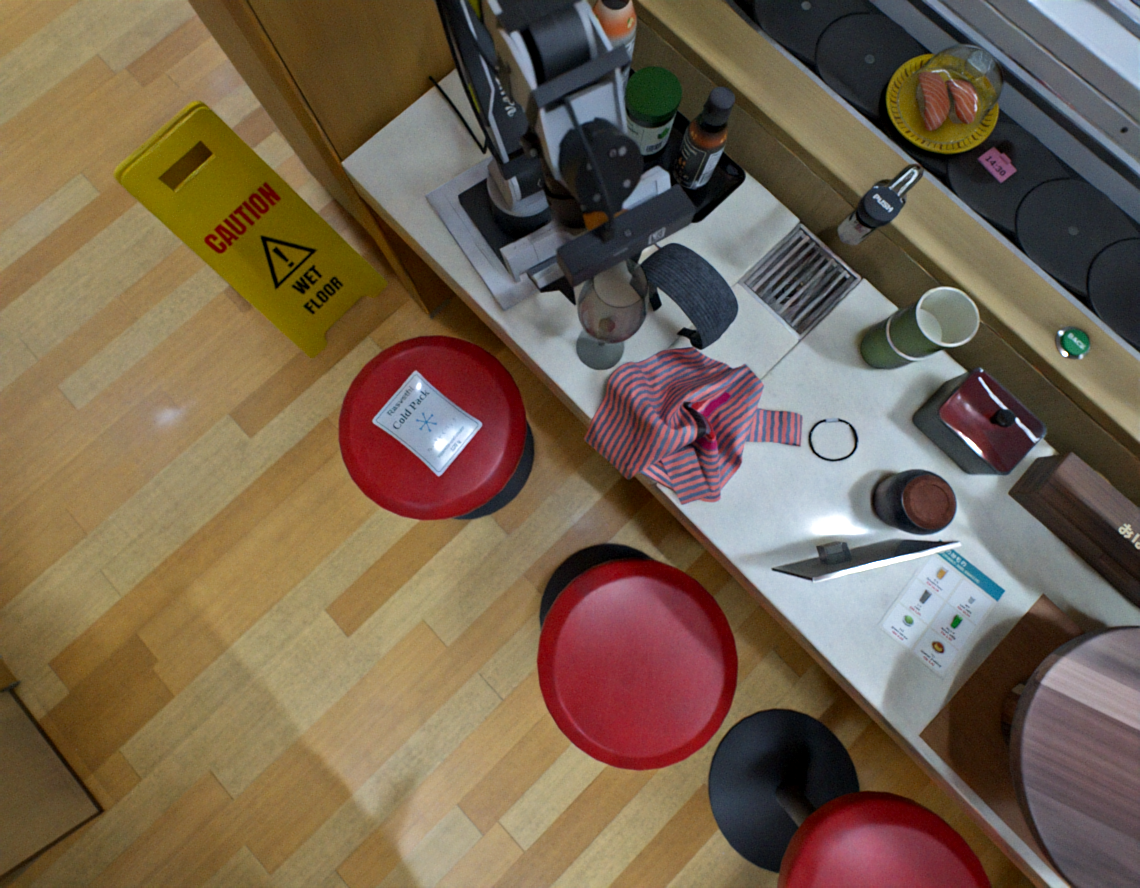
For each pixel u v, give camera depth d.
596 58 0.420
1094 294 0.735
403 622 1.432
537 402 1.526
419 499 1.027
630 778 1.373
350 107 0.809
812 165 0.765
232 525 1.472
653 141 0.813
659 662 0.982
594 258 0.481
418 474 1.035
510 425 1.051
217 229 1.138
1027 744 0.589
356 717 1.396
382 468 1.037
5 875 1.112
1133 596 0.737
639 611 0.996
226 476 1.492
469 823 1.357
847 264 0.850
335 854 1.346
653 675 0.978
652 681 0.977
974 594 0.749
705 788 1.370
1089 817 0.577
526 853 1.346
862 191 0.742
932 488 0.706
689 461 0.742
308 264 1.345
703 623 0.992
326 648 1.422
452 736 1.389
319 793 1.367
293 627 1.430
